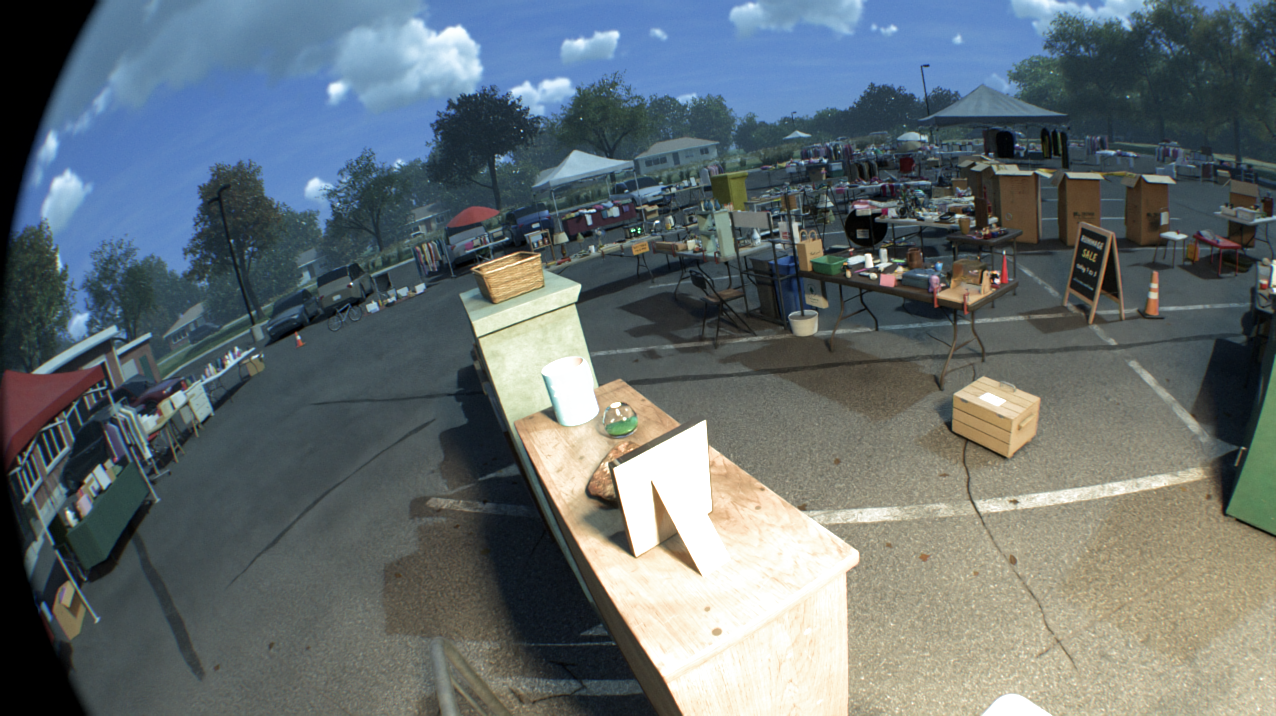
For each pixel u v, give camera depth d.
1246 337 3.133
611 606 0.786
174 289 48.088
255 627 2.119
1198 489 1.963
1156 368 3.155
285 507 3.542
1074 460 2.549
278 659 1.903
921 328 4.751
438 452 4.131
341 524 3.223
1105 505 2.155
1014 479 2.563
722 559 0.633
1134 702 1.179
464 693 0.885
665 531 0.683
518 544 2.847
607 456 0.840
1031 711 0.819
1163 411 2.668
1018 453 2.757
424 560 2.772
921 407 3.476
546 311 1.579
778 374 4.396
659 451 0.607
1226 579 1.408
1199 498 1.906
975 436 2.909
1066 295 4.560
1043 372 3.534
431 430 4.593
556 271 11.567
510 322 1.524
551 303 1.581
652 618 0.563
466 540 2.931
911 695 1.592
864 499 2.732
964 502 2.512
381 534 3.066
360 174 32.675
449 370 6.261
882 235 8.100
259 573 2.649
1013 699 0.866
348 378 7.098
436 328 8.863
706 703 0.557
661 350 5.432
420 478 3.746
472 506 3.284
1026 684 1.465
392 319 11.177
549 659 2.030
